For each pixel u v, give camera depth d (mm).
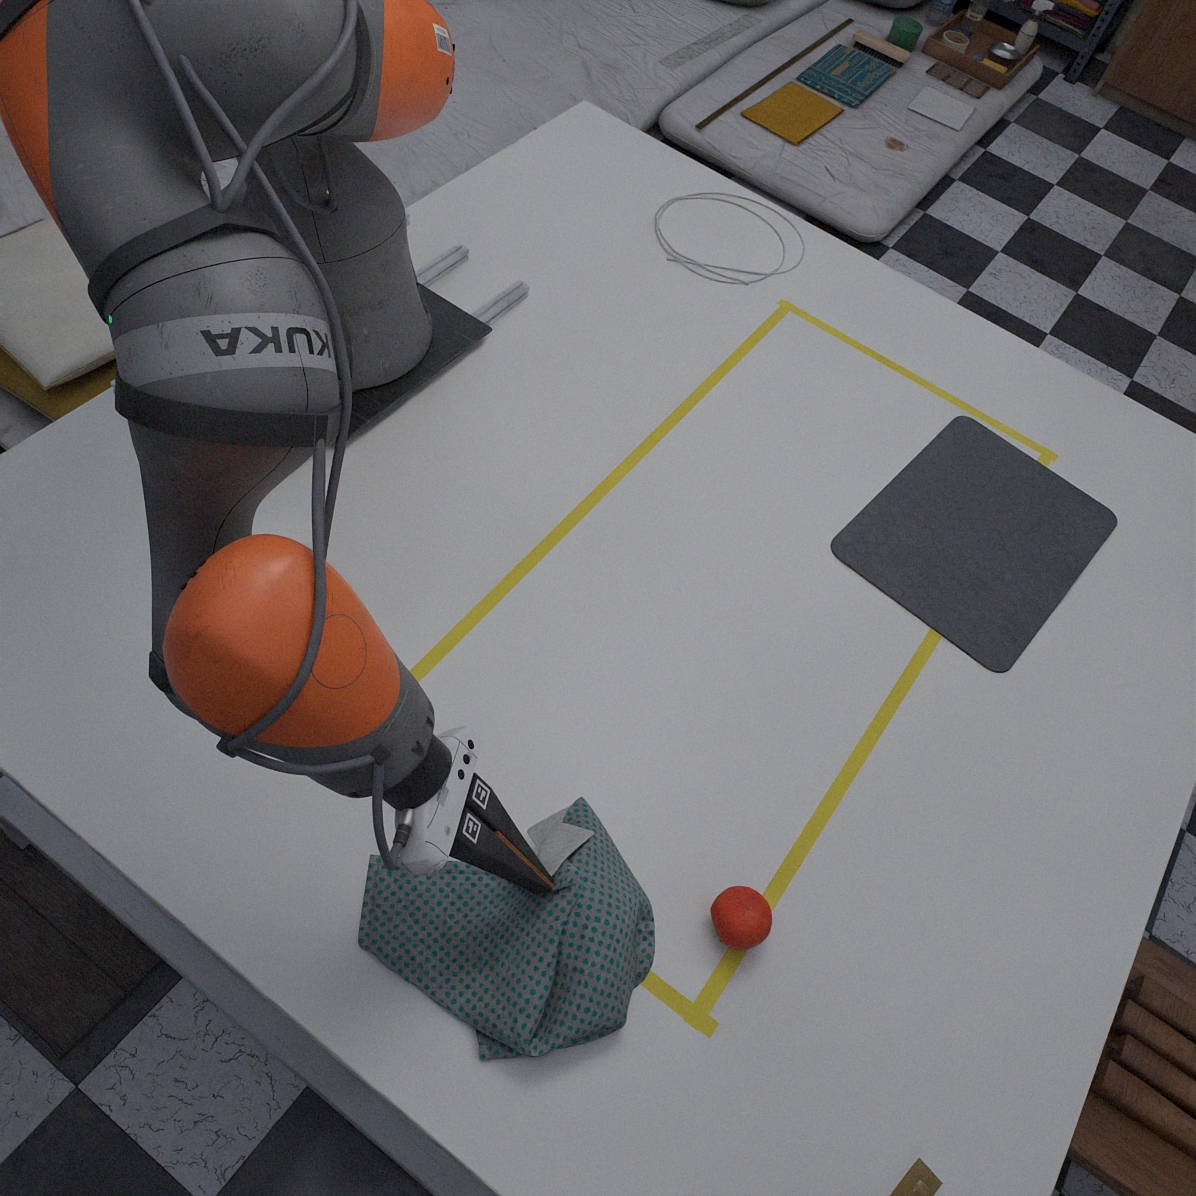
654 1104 880
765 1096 898
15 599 1052
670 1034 915
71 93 609
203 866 931
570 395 1355
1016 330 2789
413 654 1093
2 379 1906
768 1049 921
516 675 1099
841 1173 873
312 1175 1410
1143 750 1179
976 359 1542
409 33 941
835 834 1054
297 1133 1436
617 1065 893
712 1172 857
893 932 1004
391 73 931
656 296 1502
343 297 1177
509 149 1653
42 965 1499
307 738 668
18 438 1936
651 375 1403
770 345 1481
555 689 1097
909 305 1592
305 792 986
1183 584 1343
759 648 1172
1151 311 2949
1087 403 1526
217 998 1308
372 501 1200
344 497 1197
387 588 1135
